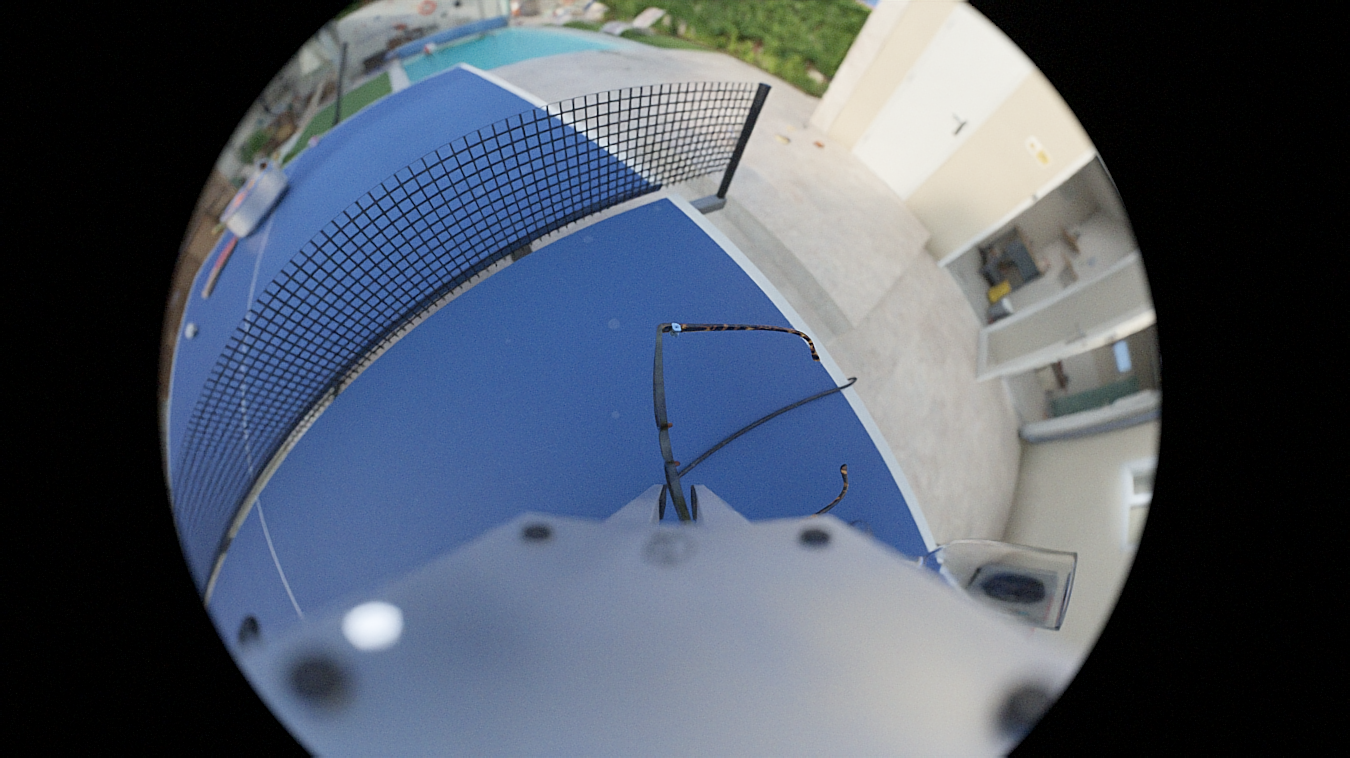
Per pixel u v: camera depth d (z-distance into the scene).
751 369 0.262
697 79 2.112
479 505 0.193
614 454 0.222
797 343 0.279
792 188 1.337
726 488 0.230
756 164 1.349
